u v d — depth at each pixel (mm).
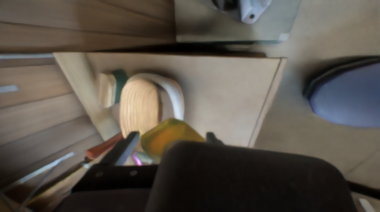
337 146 1129
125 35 629
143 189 75
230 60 286
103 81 405
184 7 583
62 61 437
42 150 469
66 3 425
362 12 708
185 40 660
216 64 304
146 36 739
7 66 358
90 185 75
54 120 476
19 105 394
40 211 513
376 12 690
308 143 1223
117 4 561
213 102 363
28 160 443
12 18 344
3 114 372
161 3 772
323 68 897
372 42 748
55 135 490
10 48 354
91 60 494
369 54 777
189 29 624
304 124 1147
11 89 370
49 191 521
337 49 821
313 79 868
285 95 1087
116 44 602
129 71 439
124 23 609
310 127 1139
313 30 821
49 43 415
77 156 579
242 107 334
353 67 661
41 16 387
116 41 598
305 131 1176
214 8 530
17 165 423
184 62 335
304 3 778
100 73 389
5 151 393
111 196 69
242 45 1026
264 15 486
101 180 79
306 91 913
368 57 785
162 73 384
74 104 518
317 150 1223
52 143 489
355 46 783
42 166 480
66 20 436
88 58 495
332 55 845
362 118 748
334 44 815
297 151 1315
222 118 380
